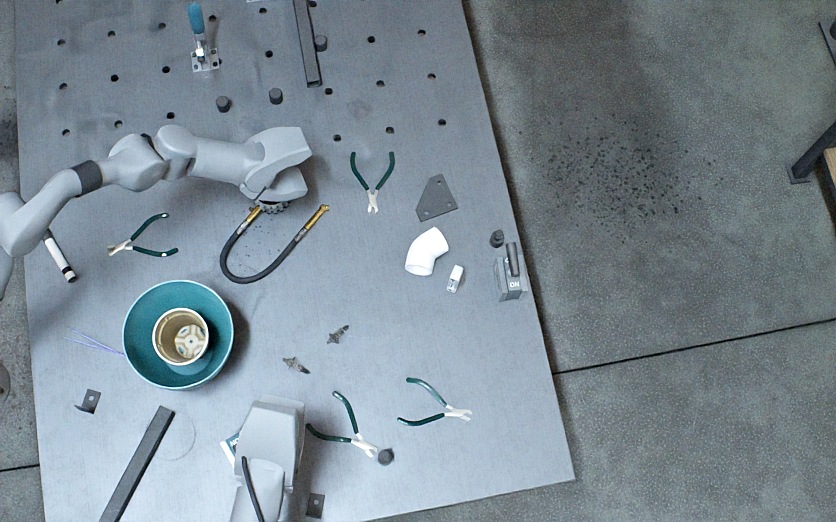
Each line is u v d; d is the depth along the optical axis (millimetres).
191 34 1886
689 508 2517
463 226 1796
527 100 2869
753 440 2588
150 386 1660
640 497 2517
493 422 1683
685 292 2710
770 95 2942
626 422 2579
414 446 1660
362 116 1853
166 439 1633
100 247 1733
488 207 1812
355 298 1737
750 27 3018
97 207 1757
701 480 2543
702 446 2573
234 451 1559
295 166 1810
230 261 1742
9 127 2724
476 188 1822
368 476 1638
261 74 1867
